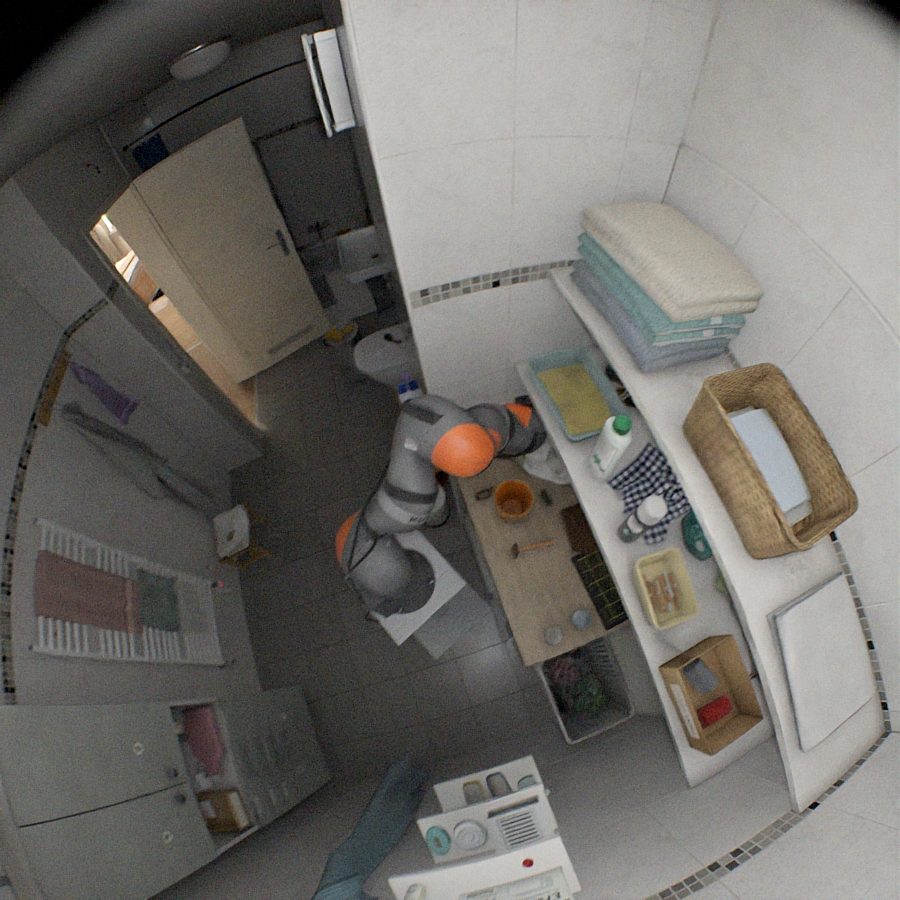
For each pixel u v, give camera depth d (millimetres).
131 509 1402
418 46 264
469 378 1142
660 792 817
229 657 1898
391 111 368
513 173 548
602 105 415
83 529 1048
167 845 645
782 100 242
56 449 926
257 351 2643
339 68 350
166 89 769
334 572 2327
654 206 589
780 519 475
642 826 693
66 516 957
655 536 932
